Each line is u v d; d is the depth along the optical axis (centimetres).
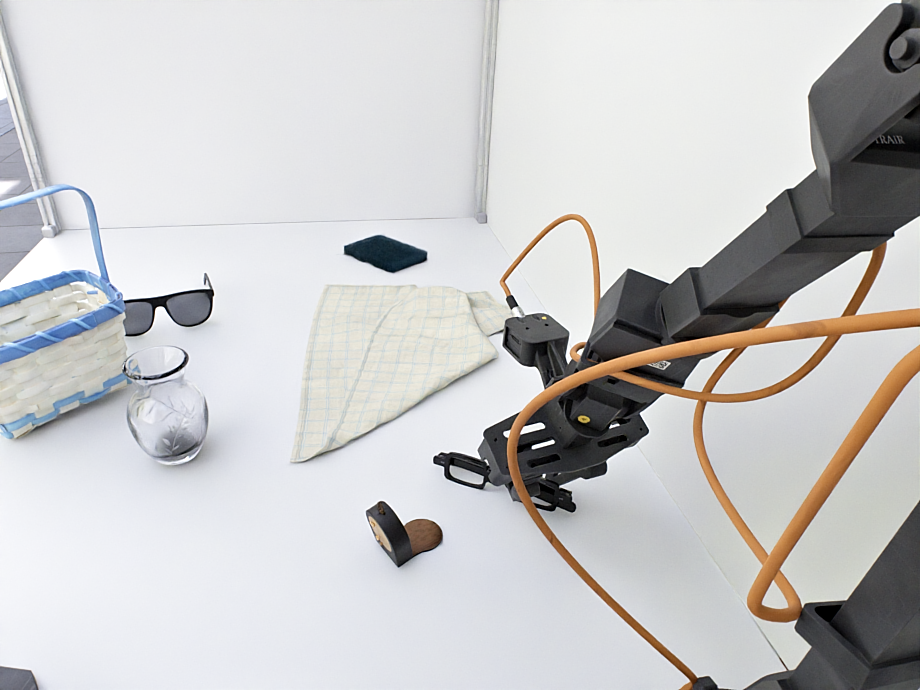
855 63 17.2
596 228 76.5
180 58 106.5
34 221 344.0
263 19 106.0
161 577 51.8
